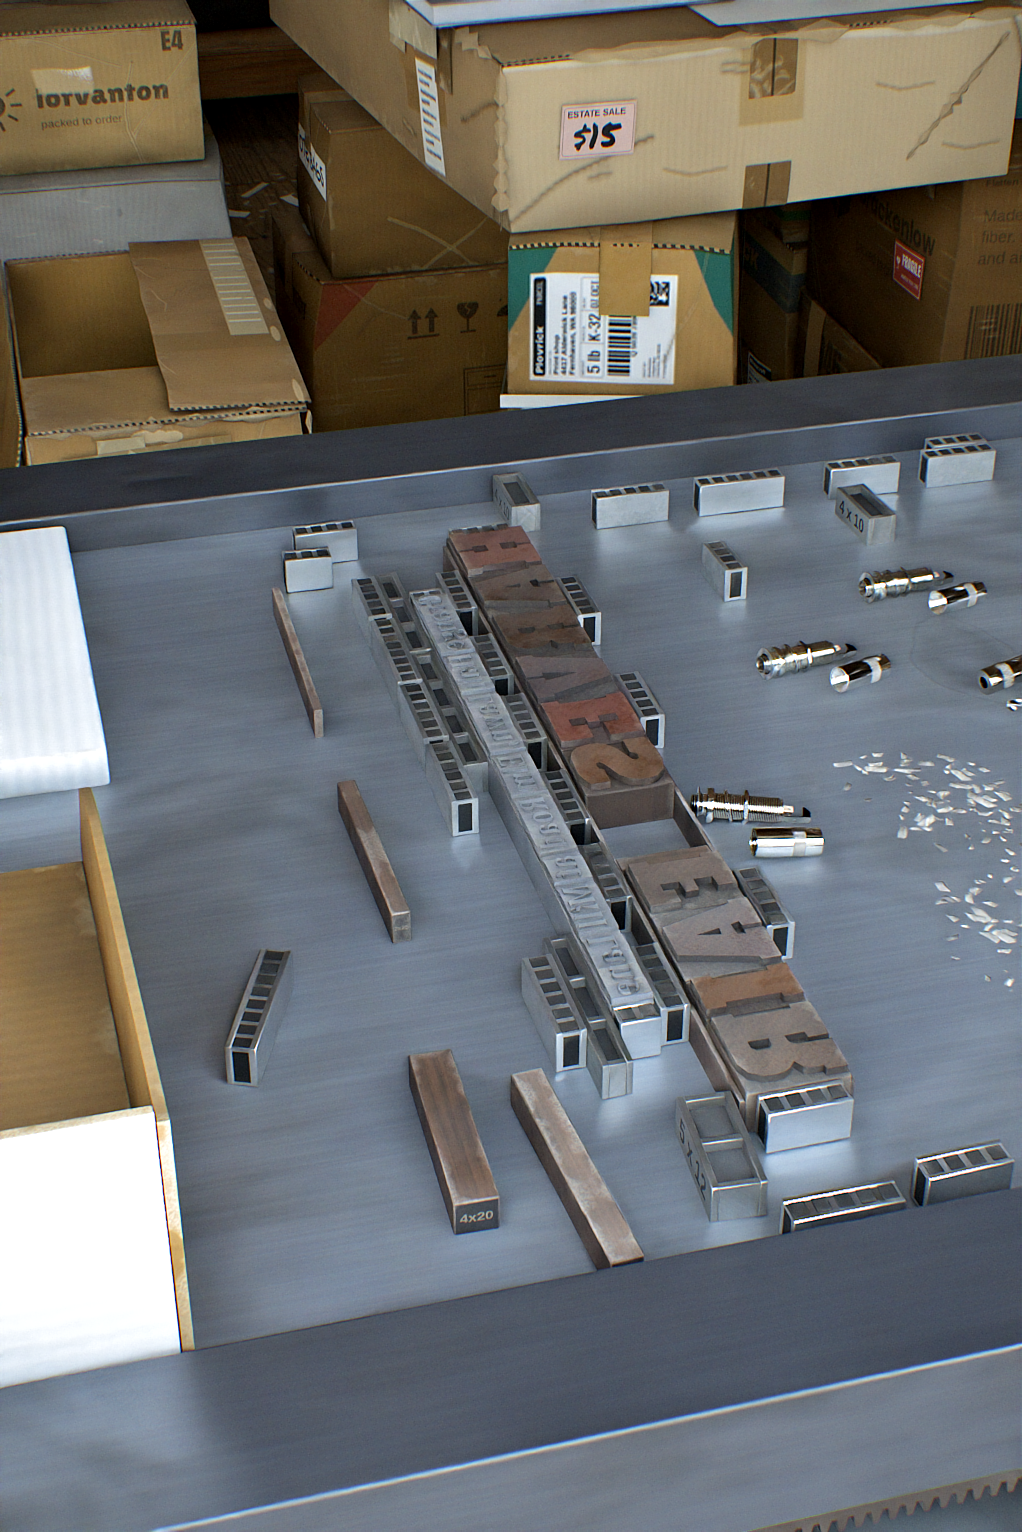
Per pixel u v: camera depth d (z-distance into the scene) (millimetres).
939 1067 897
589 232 2152
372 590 1188
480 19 2134
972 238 2506
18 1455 708
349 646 1177
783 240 2974
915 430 1368
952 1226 790
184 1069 898
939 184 2511
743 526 1290
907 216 2592
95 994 931
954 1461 767
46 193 2728
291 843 1028
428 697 1097
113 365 2764
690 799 1057
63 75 2707
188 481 1288
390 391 3077
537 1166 850
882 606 1211
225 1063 901
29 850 1024
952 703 1128
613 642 1180
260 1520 693
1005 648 1173
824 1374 734
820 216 2856
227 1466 704
